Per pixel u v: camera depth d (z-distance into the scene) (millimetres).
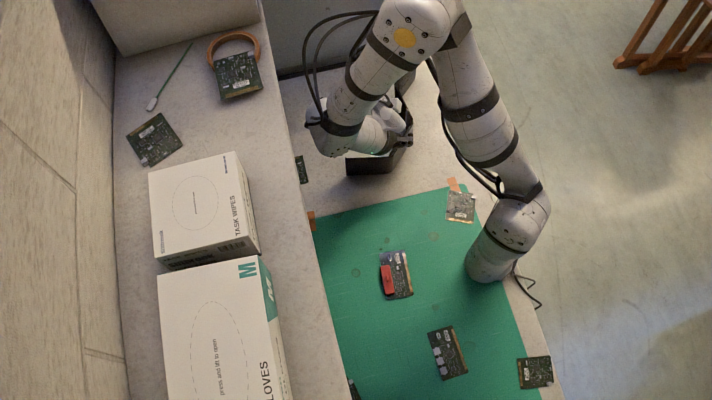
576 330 1869
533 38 2509
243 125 724
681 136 2256
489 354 1019
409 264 1106
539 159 2196
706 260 1978
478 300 1069
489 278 1046
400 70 624
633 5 2651
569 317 1892
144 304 610
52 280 462
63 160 547
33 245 440
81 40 659
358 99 716
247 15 790
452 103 678
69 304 486
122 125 728
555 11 2602
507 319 1050
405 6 542
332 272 1099
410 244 1126
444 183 1192
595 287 1942
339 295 1077
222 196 587
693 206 2092
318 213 1161
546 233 2045
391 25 564
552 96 2347
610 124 2280
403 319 1054
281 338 589
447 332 1039
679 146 2231
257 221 659
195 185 594
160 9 721
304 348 589
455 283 1086
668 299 1910
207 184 594
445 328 1043
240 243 582
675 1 2690
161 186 593
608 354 1823
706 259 1980
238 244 583
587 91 2363
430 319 1053
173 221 574
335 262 1109
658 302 1906
